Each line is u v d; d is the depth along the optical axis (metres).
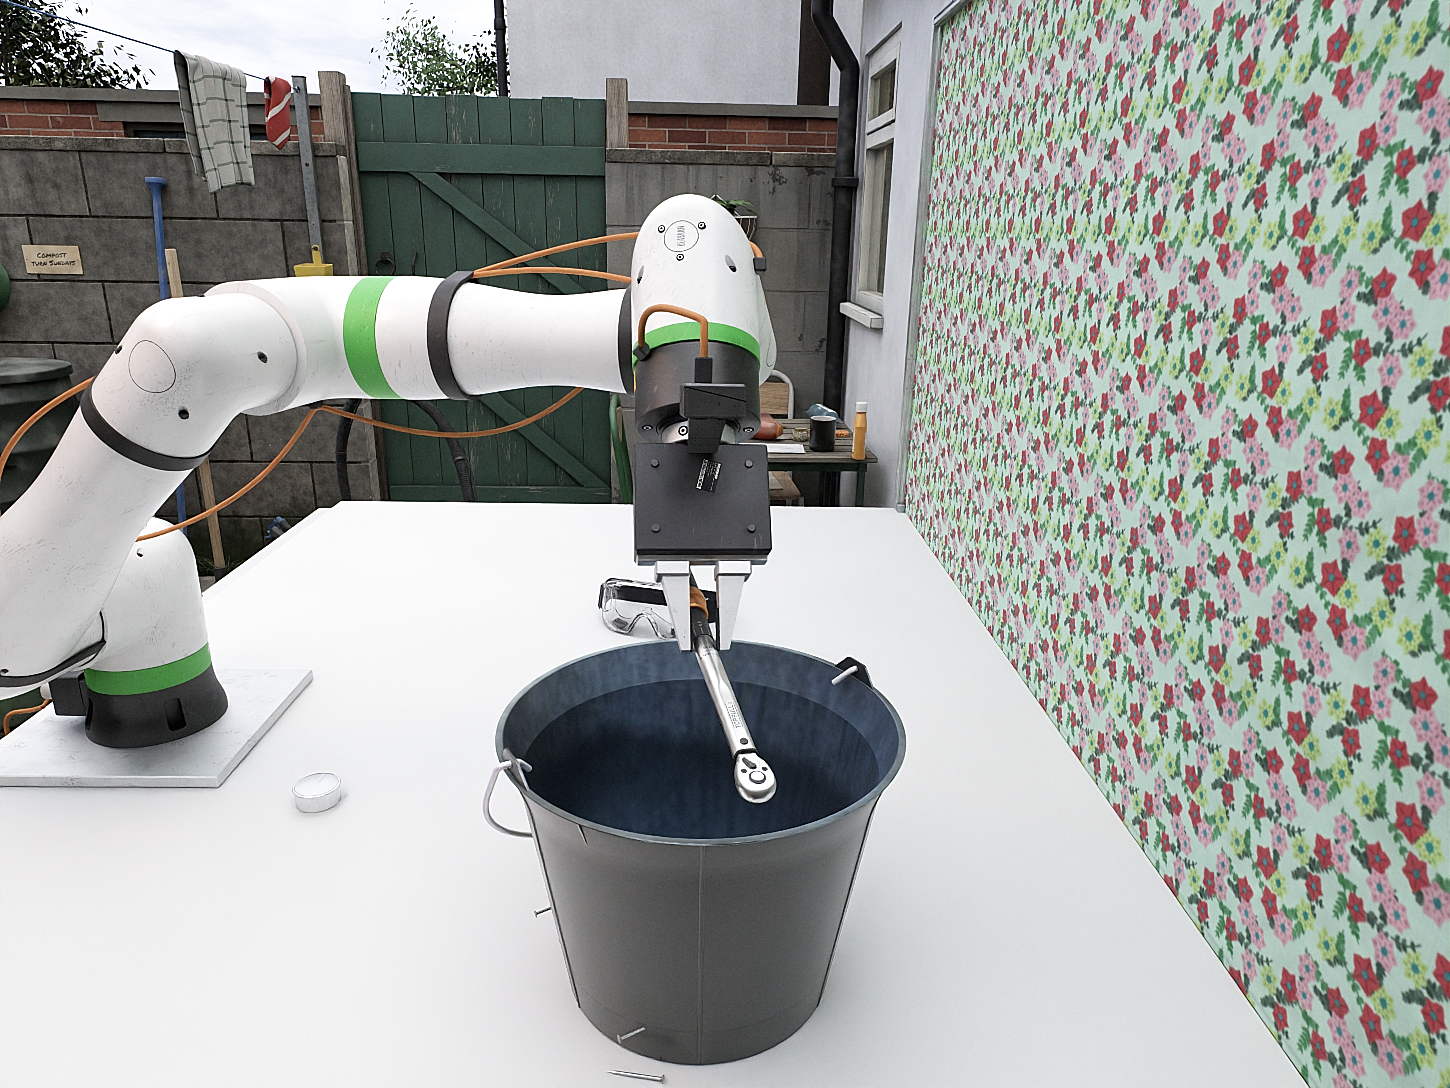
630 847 0.629
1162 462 0.967
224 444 3.701
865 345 3.215
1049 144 1.295
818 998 0.780
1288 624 0.757
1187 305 0.921
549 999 0.793
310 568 1.764
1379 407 0.658
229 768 1.101
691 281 0.733
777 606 1.627
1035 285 1.343
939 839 1.011
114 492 0.839
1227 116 0.854
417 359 0.921
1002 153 1.499
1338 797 0.695
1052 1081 0.725
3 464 0.941
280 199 3.430
